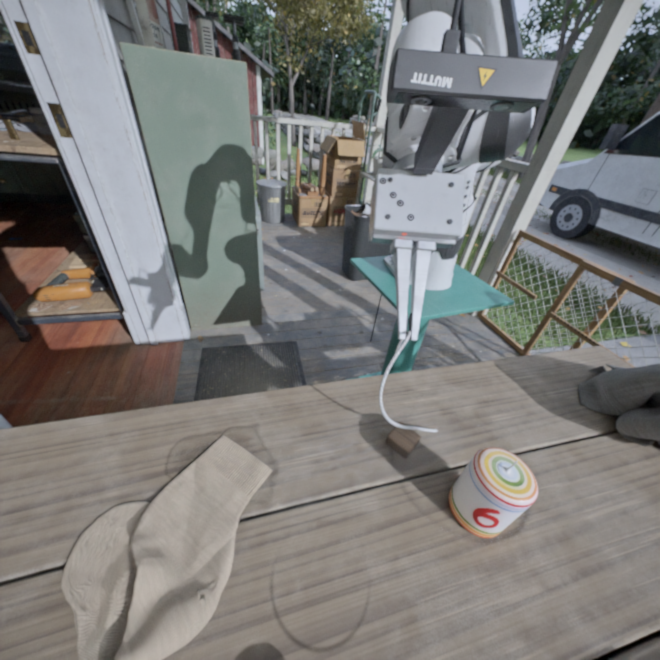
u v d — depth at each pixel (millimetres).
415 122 318
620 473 346
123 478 292
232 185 1292
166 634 200
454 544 273
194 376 1414
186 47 2209
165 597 221
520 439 369
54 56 895
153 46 1026
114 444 318
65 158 1046
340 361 1587
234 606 228
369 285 2289
